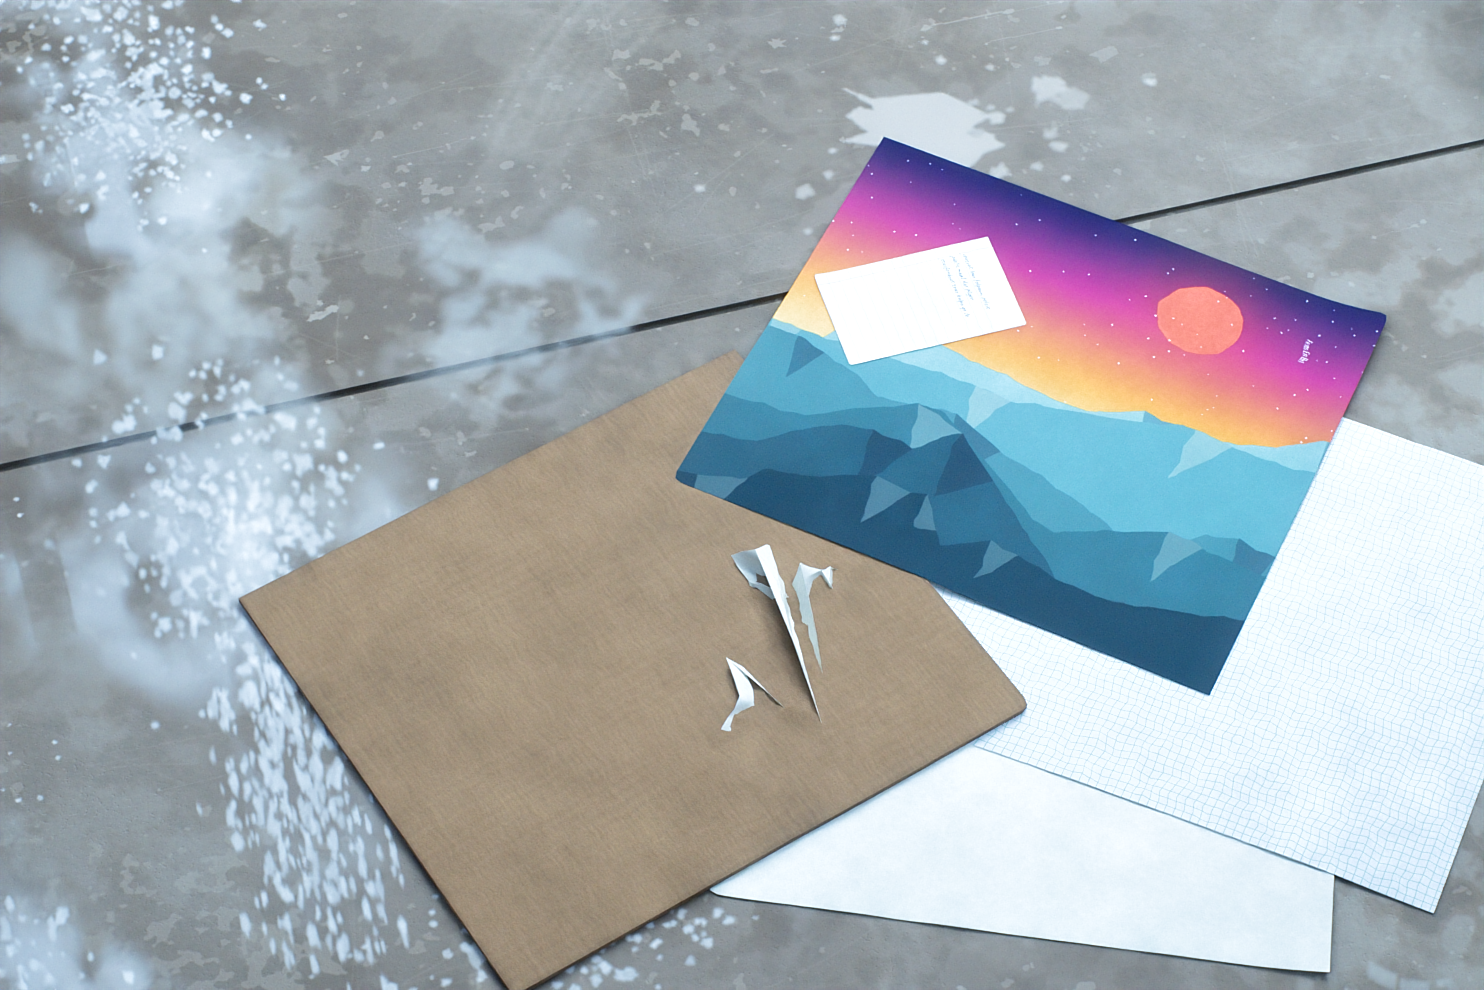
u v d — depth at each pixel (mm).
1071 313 2158
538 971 1882
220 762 1960
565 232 2190
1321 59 2289
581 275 2170
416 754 1960
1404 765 1974
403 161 2221
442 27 2289
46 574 2031
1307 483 2084
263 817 1940
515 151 2228
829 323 2150
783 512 2062
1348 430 2111
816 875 1924
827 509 2063
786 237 2191
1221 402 2121
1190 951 1902
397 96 2253
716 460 2084
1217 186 2223
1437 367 2142
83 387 2111
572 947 1891
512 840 1929
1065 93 2267
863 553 2045
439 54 2275
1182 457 2096
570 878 1916
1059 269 2179
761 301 2166
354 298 2155
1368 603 2037
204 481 2072
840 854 1932
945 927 1909
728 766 1959
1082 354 2139
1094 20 2305
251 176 2211
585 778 1953
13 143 2223
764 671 1997
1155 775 1965
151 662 1997
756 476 2077
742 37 2289
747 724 1973
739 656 2002
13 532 2048
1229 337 2151
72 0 2296
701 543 2049
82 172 2210
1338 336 2152
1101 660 2010
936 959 1897
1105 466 2091
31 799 1943
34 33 2278
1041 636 2019
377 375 2121
